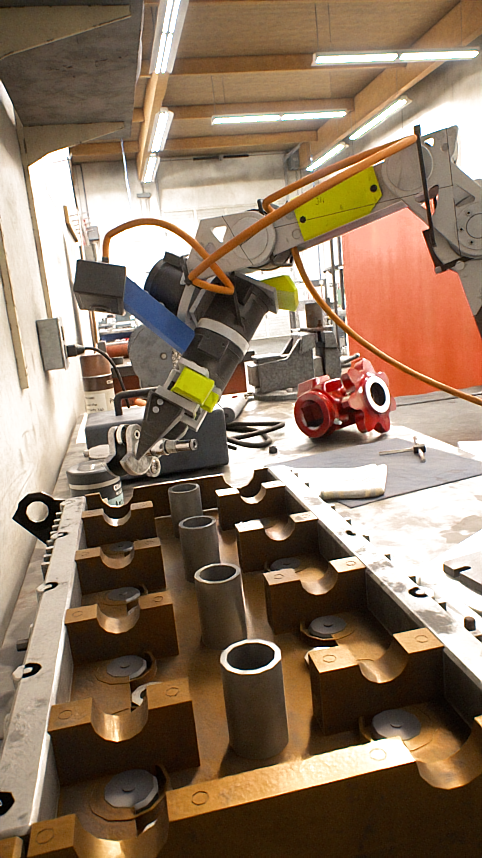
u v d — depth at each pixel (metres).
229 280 0.589
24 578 0.723
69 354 1.308
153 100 10.156
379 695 0.297
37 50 1.014
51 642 0.340
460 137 10.352
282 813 0.222
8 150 1.206
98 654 0.367
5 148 1.167
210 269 0.589
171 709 0.277
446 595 0.503
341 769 0.229
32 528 0.611
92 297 0.589
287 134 15.045
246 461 1.138
